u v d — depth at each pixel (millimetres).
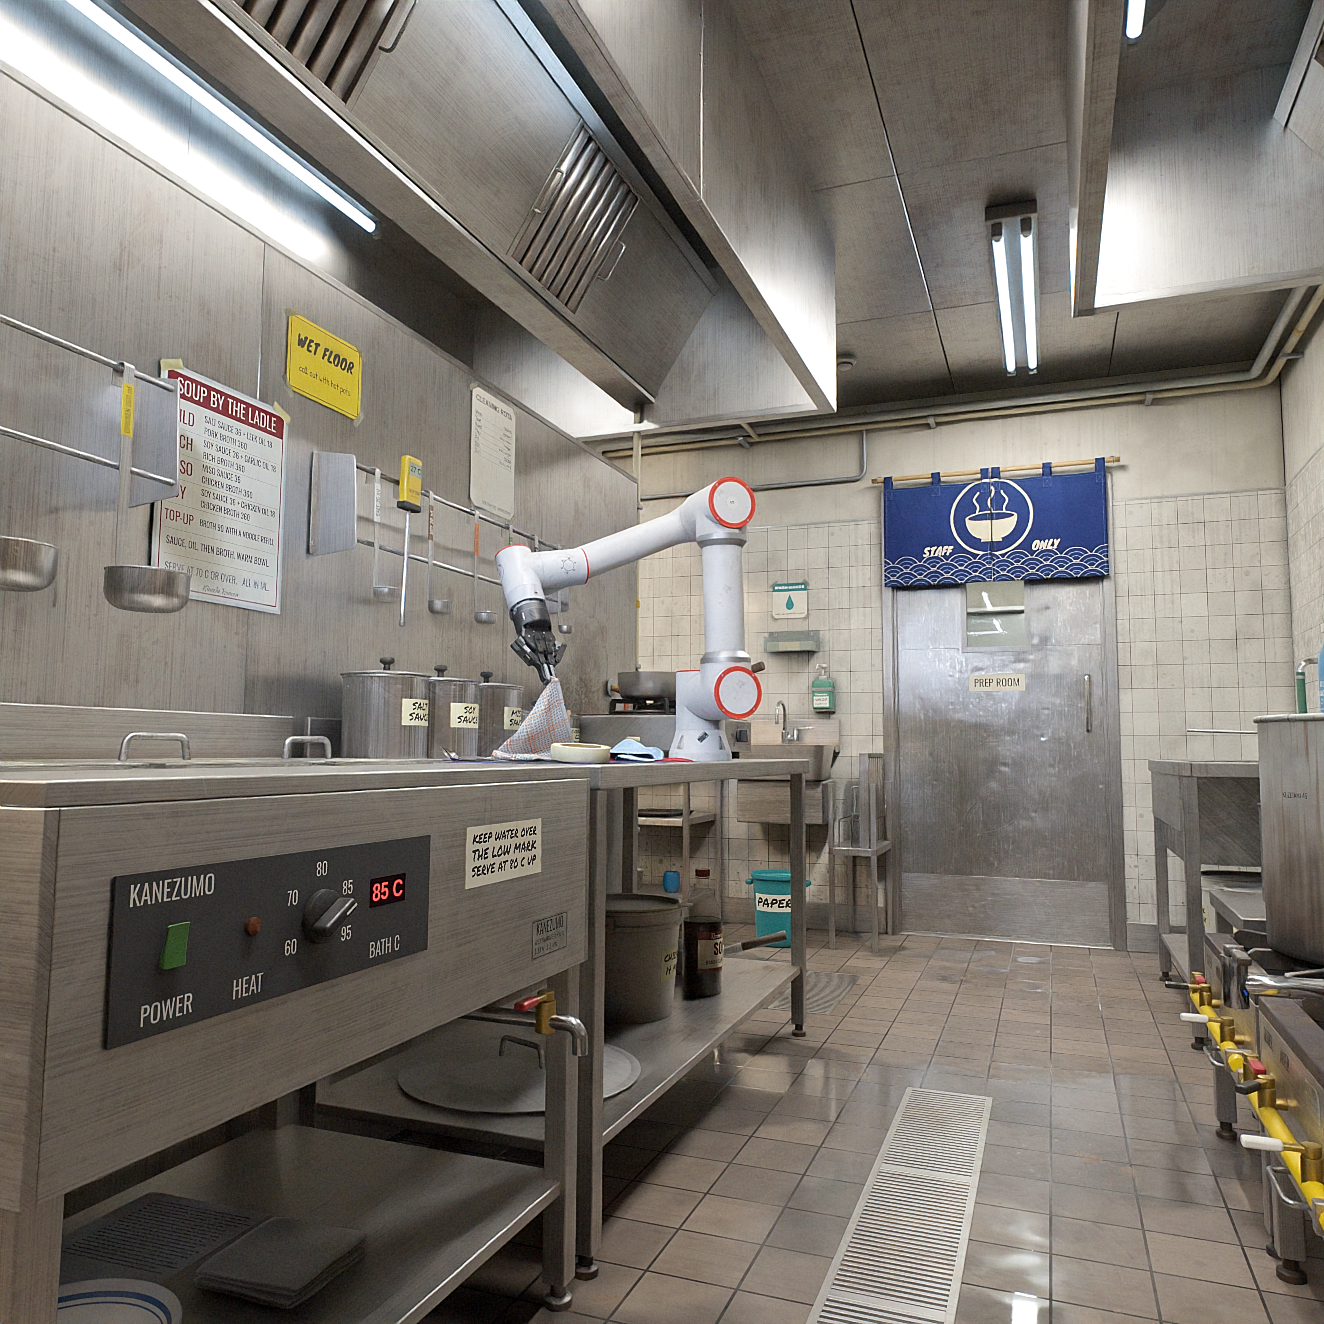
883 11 2248
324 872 991
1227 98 2437
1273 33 2300
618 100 1696
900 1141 2127
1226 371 4251
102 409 1484
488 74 2171
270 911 921
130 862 787
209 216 1686
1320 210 2344
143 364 1554
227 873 874
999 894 4451
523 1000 1373
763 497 4948
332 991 1002
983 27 2296
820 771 4371
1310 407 3719
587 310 2906
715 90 2103
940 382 4503
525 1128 1656
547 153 2440
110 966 765
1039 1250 1666
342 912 973
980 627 8491
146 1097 795
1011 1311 1484
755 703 2219
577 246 2717
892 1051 2766
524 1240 1688
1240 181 2411
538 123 2364
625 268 2944
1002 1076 2560
